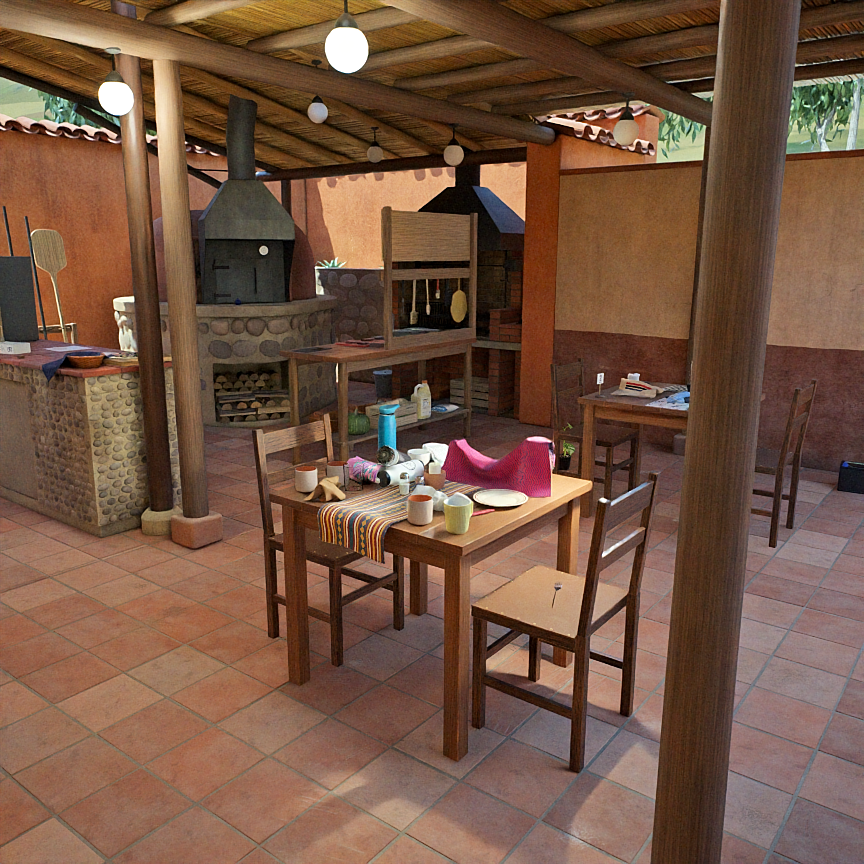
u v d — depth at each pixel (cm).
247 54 411.0
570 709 243.0
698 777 157.4
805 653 317.5
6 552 421.9
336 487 269.1
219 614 350.2
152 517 445.9
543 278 702.1
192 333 409.3
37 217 820.2
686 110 519.2
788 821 223.5
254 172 699.7
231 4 346.7
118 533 451.5
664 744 162.3
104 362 451.3
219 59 397.7
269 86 666.9
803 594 372.6
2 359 470.6
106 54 633.6
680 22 400.2
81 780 240.0
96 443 429.3
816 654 316.7
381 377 865.4
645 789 236.7
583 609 232.2
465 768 246.1
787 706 280.2
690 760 157.4
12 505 500.0
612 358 674.7
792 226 570.8
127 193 412.1
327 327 814.1
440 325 844.0
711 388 142.3
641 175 632.0
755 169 132.0
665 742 161.8
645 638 329.5
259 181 694.8
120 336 785.2
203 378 720.2
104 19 347.2
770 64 128.4
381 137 782.0
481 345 769.2
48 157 820.8
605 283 666.9
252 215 684.1
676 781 160.0
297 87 445.3
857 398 564.1
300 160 891.5
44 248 720.1
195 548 425.5
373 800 231.6
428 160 784.4
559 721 271.0
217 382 750.0
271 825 221.3
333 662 306.4
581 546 432.9
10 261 542.0
